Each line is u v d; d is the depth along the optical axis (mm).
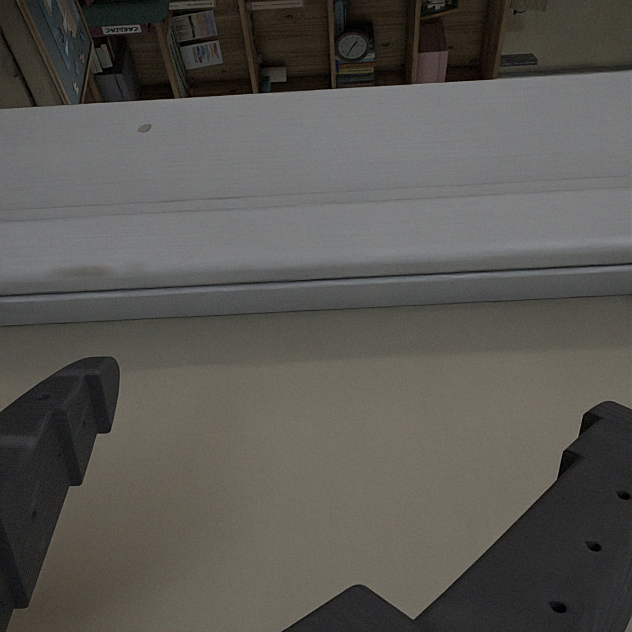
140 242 284
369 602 60
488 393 280
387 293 294
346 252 277
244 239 282
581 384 280
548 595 75
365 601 61
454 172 315
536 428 271
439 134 327
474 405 278
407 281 288
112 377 119
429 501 259
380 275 285
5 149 337
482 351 290
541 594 75
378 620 59
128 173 325
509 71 3700
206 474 269
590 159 315
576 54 3625
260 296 294
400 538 253
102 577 251
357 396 282
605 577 77
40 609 247
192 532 258
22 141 339
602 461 93
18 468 92
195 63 3545
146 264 279
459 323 297
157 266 279
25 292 288
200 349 297
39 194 321
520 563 78
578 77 342
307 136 331
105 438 279
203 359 295
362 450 271
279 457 271
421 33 3343
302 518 258
